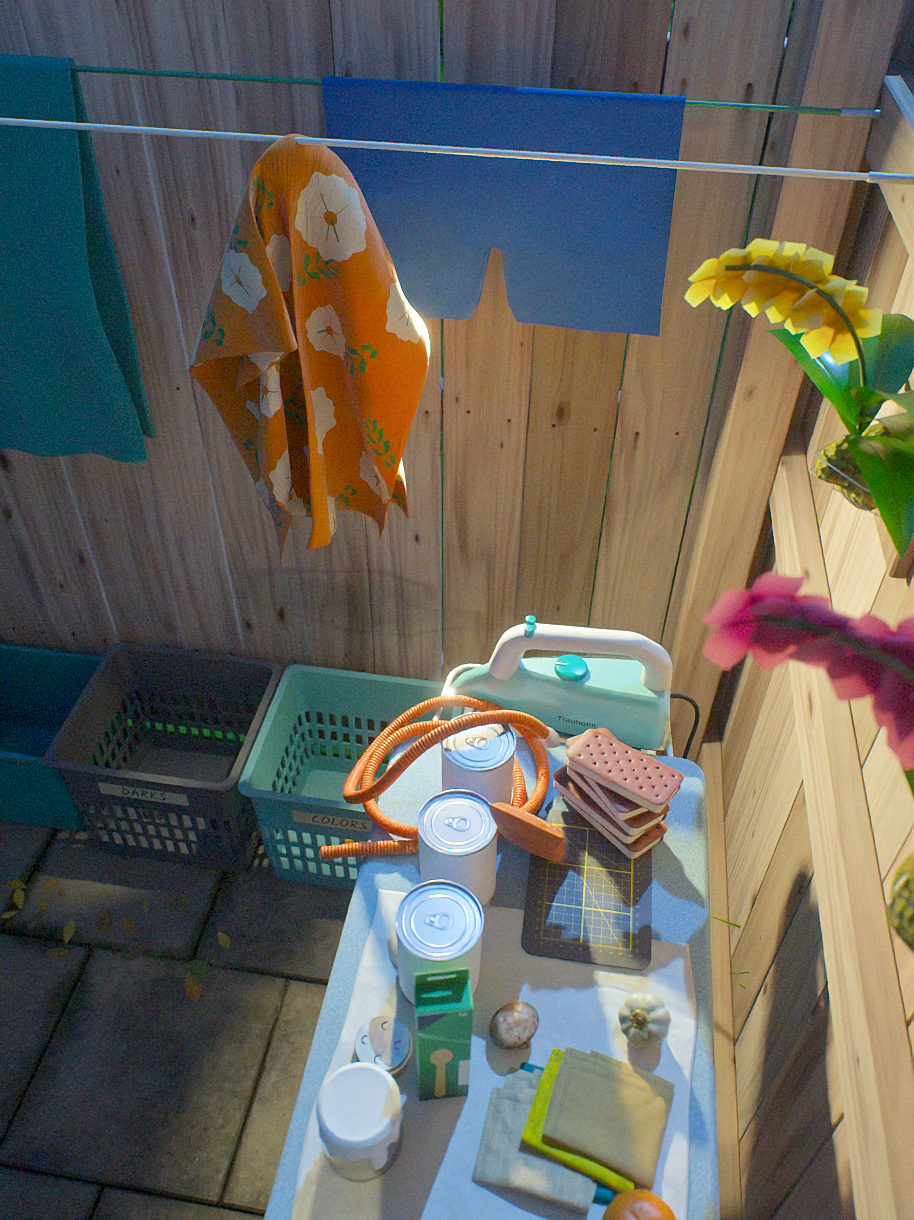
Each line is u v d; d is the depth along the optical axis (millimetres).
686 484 1651
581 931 1007
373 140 1233
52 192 1337
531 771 1164
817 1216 1019
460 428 1650
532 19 1232
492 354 1549
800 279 858
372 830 1103
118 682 2122
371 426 1234
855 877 944
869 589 1093
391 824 1082
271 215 1079
